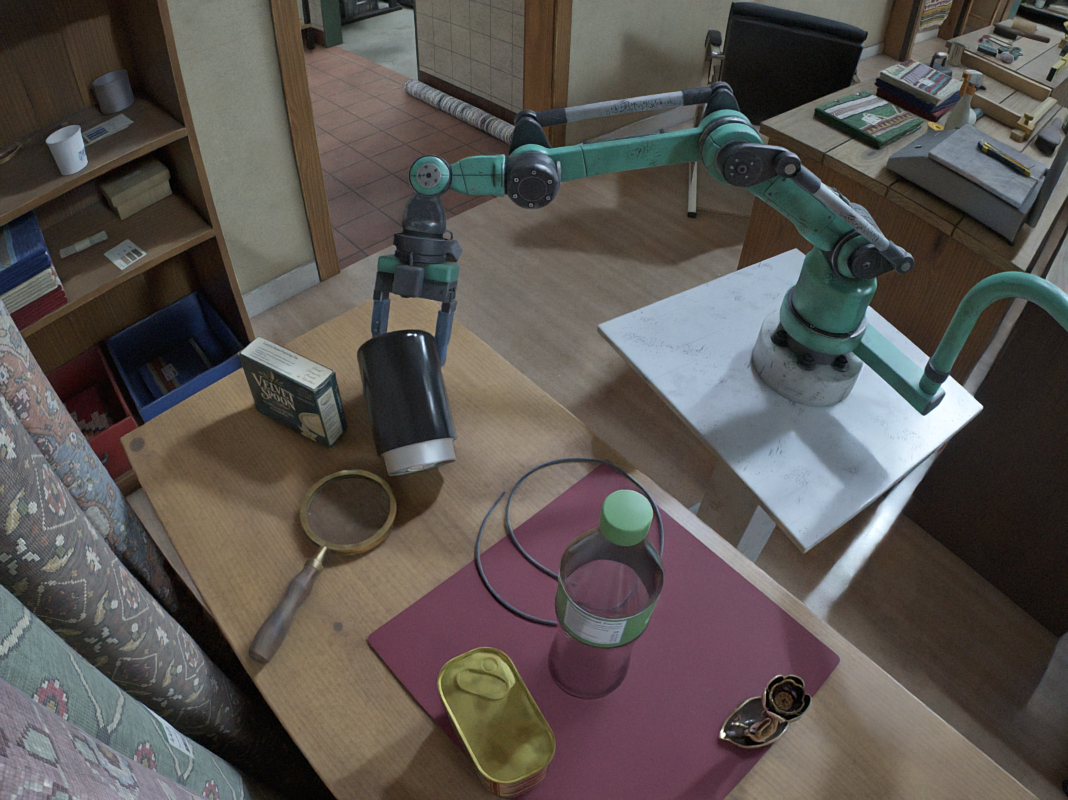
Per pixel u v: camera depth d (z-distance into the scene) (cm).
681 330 91.1
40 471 34.6
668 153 65.6
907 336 146.4
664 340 89.7
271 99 180.6
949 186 123.3
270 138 188.2
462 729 44.1
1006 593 150.5
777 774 48.5
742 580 61.0
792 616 58.6
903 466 75.7
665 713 52.4
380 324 70.2
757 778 48.3
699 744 50.4
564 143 276.9
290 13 165.8
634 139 65.2
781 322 81.3
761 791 47.5
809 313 76.7
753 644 56.5
